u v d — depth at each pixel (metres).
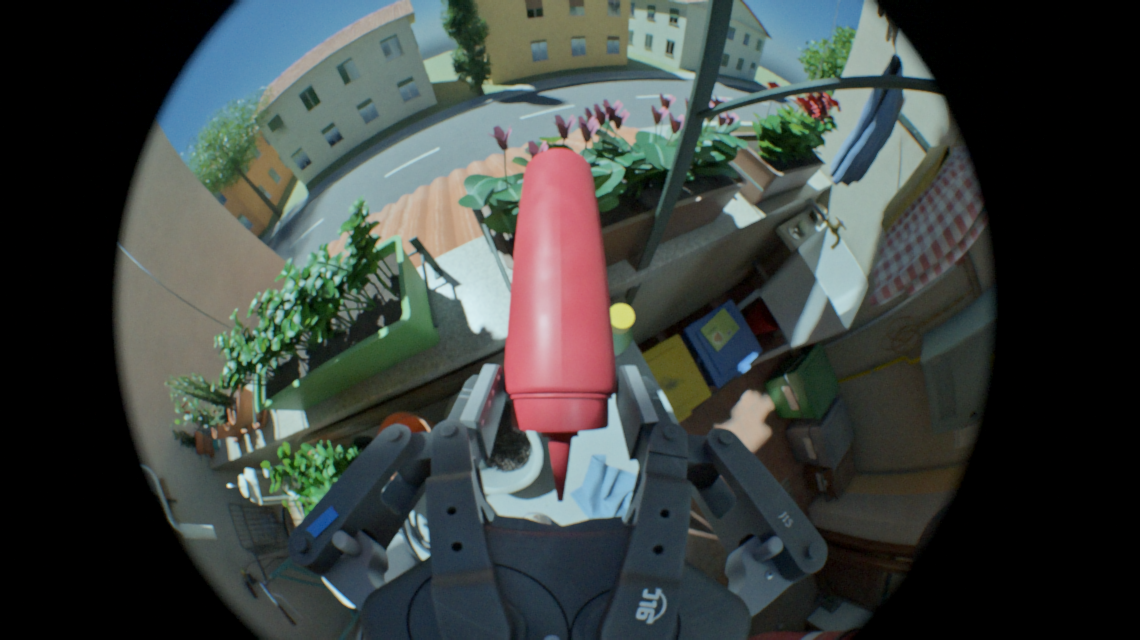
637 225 0.365
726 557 0.344
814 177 0.612
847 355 0.782
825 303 0.583
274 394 0.282
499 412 0.105
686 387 0.937
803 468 0.925
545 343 0.098
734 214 0.518
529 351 0.100
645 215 0.344
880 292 0.124
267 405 0.255
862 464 0.569
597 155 0.293
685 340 1.093
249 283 0.998
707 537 0.387
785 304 0.802
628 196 0.386
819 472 0.761
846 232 0.635
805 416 0.871
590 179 0.154
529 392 0.095
